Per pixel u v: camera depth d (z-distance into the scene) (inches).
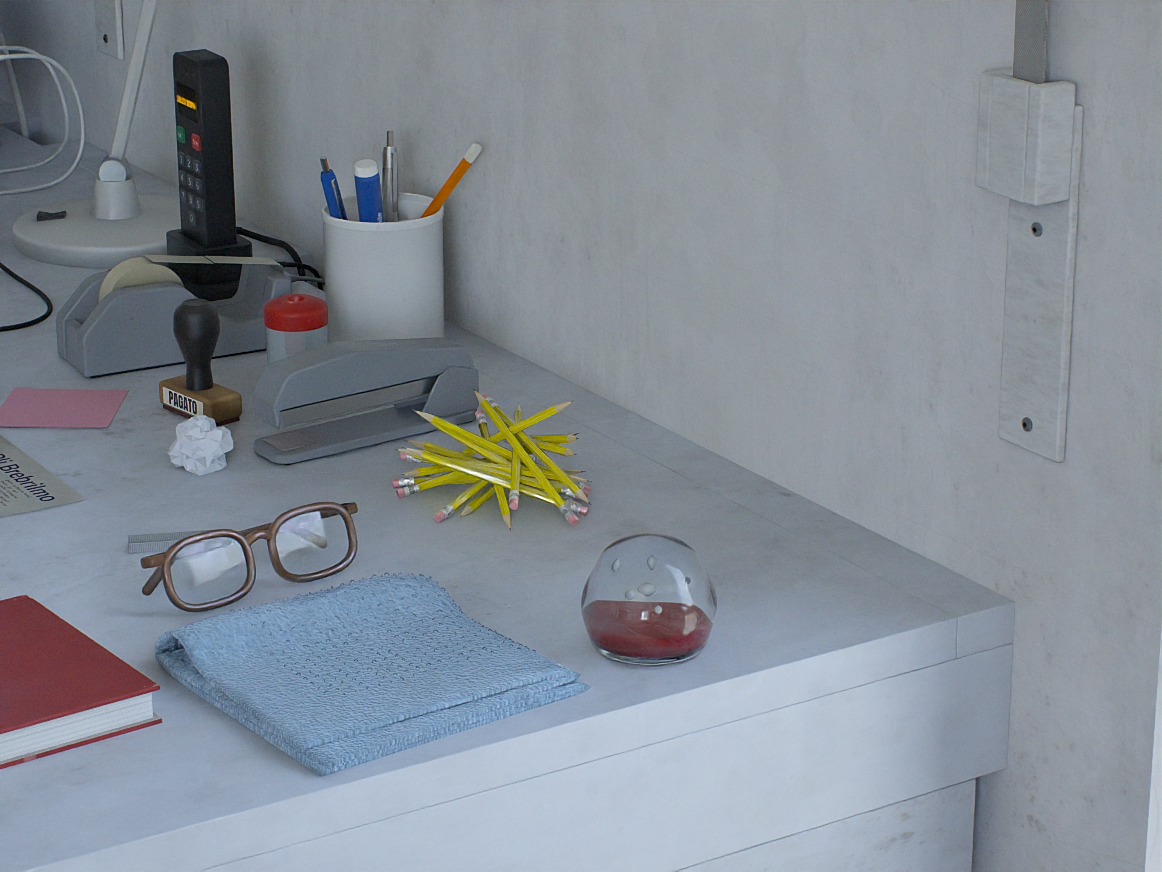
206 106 79.63
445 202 79.16
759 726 58.07
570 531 64.95
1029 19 56.17
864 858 60.71
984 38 58.57
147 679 55.48
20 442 70.78
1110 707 58.99
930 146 60.68
